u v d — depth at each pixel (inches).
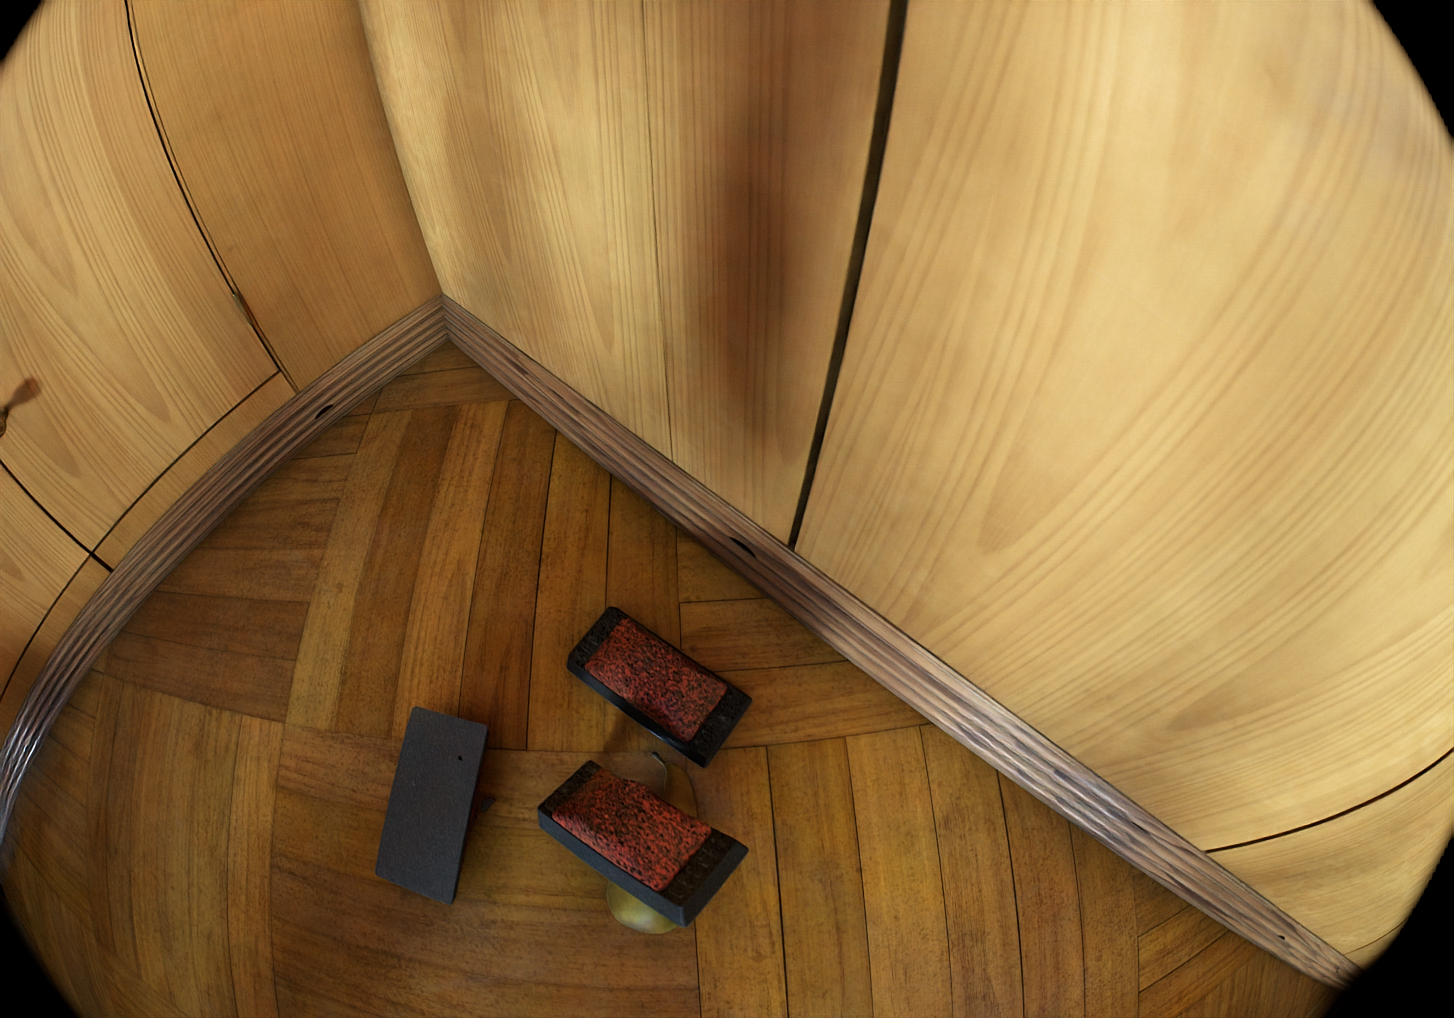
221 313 16.70
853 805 14.81
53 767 10.92
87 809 10.62
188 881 10.77
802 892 13.30
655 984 11.61
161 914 9.29
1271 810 7.38
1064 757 13.26
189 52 8.90
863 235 9.02
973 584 12.19
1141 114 4.20
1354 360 3.38
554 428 23.43
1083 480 8.31
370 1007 9.90
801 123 7.84
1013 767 14.60
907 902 12.87
